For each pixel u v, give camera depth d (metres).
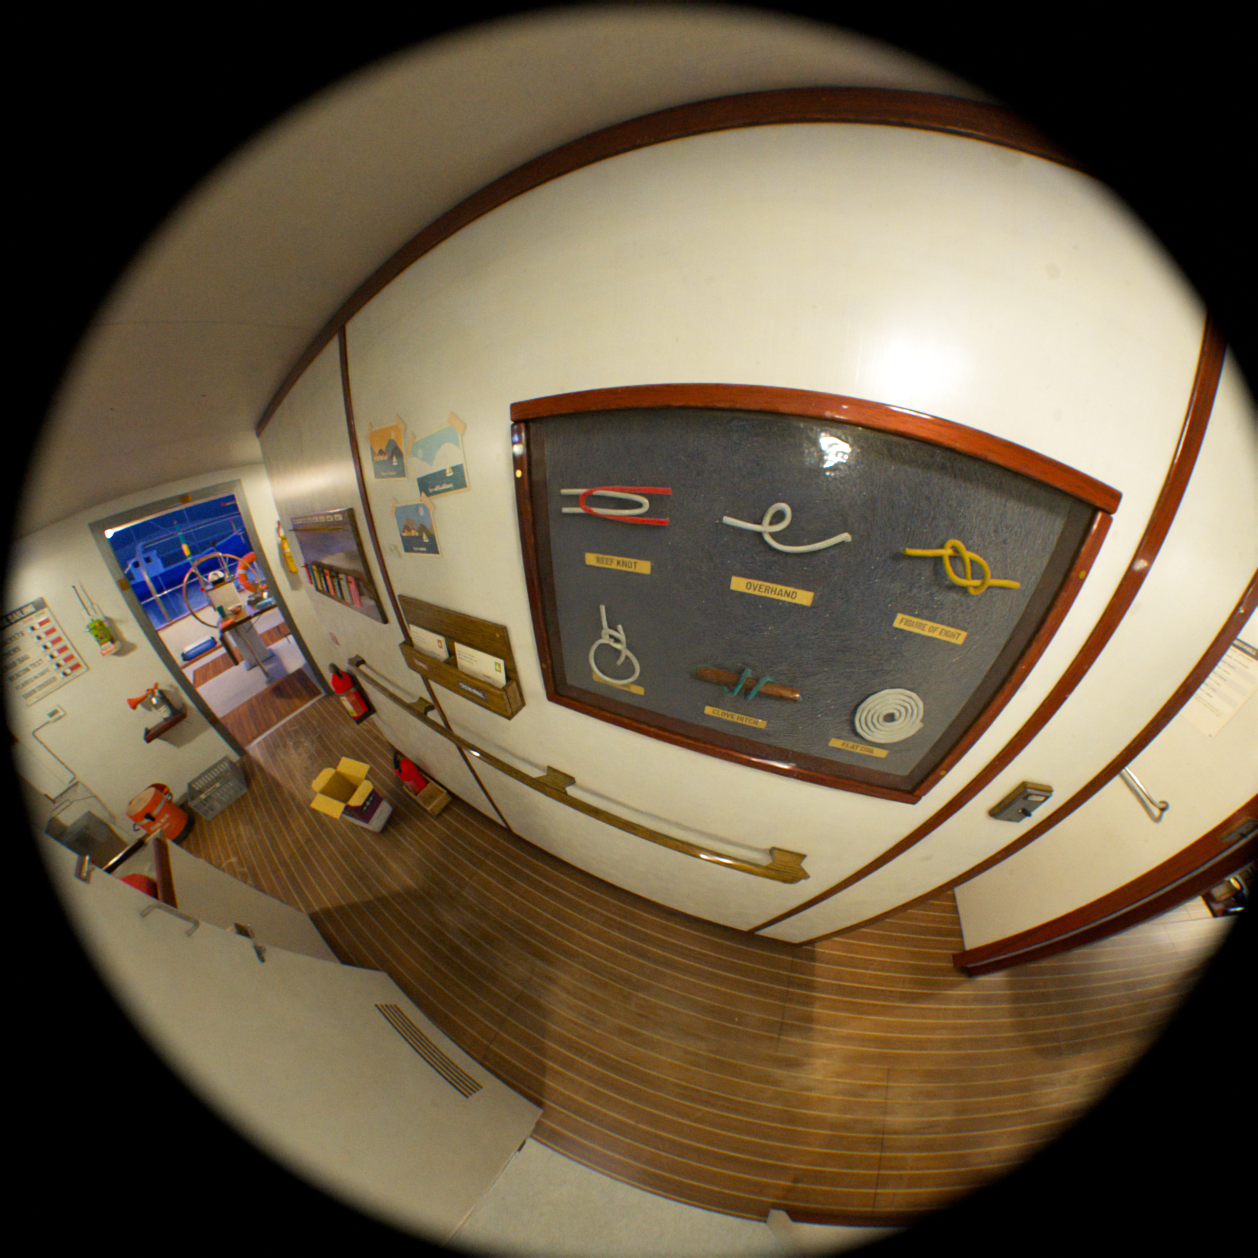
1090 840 0.427
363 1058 0.235
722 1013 0.716
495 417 0.305
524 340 0.244
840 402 0.165
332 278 0.190
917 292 0.116
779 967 0.851
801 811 0.447
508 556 0.408
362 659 0.986
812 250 0.128
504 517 0.377
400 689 0.928
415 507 0.434
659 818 0.624
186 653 1.900
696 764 0.478
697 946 0.955
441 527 0.434
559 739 0.603
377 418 0.370
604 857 0.943
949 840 0.357
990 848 0.328
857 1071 0.439
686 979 0.839
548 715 0.571
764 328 0.179
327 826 1.126
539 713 0.581
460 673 0.542
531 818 1.019
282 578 1.489
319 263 0.151
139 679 0.600
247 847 0.829
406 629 0.660
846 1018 0.623
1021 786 0.256
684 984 0.821
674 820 0.605
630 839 0.755
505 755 0.776
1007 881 0.699
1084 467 0.112
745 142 0.080
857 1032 0.565
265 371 0.330
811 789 0.413
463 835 1.300
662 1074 0.528
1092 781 0.198
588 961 0.887
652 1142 0.320
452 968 0.764
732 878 0.681
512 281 0.207
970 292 0.096
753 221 0.127
